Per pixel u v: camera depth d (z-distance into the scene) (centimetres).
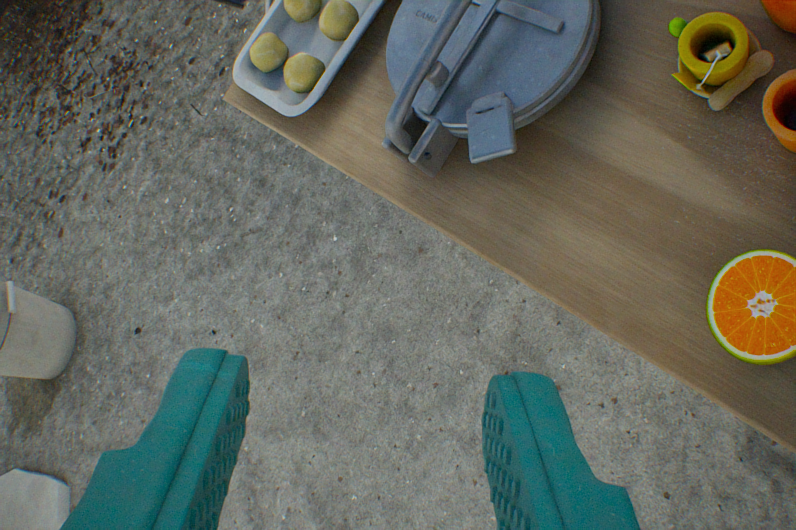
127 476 9.2
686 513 113.2
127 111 223.5
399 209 159.3
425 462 139.4
